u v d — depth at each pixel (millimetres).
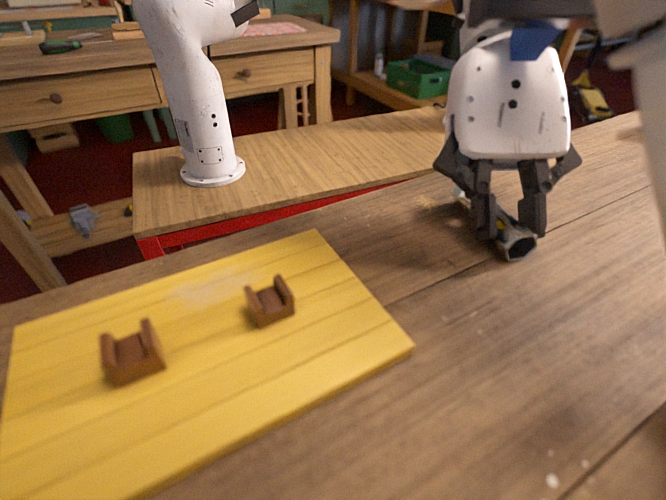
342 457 197
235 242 338
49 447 189
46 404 207
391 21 3116
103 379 219
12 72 851
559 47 3753
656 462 195
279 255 306
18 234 1089
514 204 389
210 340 240
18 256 1126
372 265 314
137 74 1003
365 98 3075
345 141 818
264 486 186
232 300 267
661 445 202
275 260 302
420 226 358
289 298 242
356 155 764
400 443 202
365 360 229
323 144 805
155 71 1024
